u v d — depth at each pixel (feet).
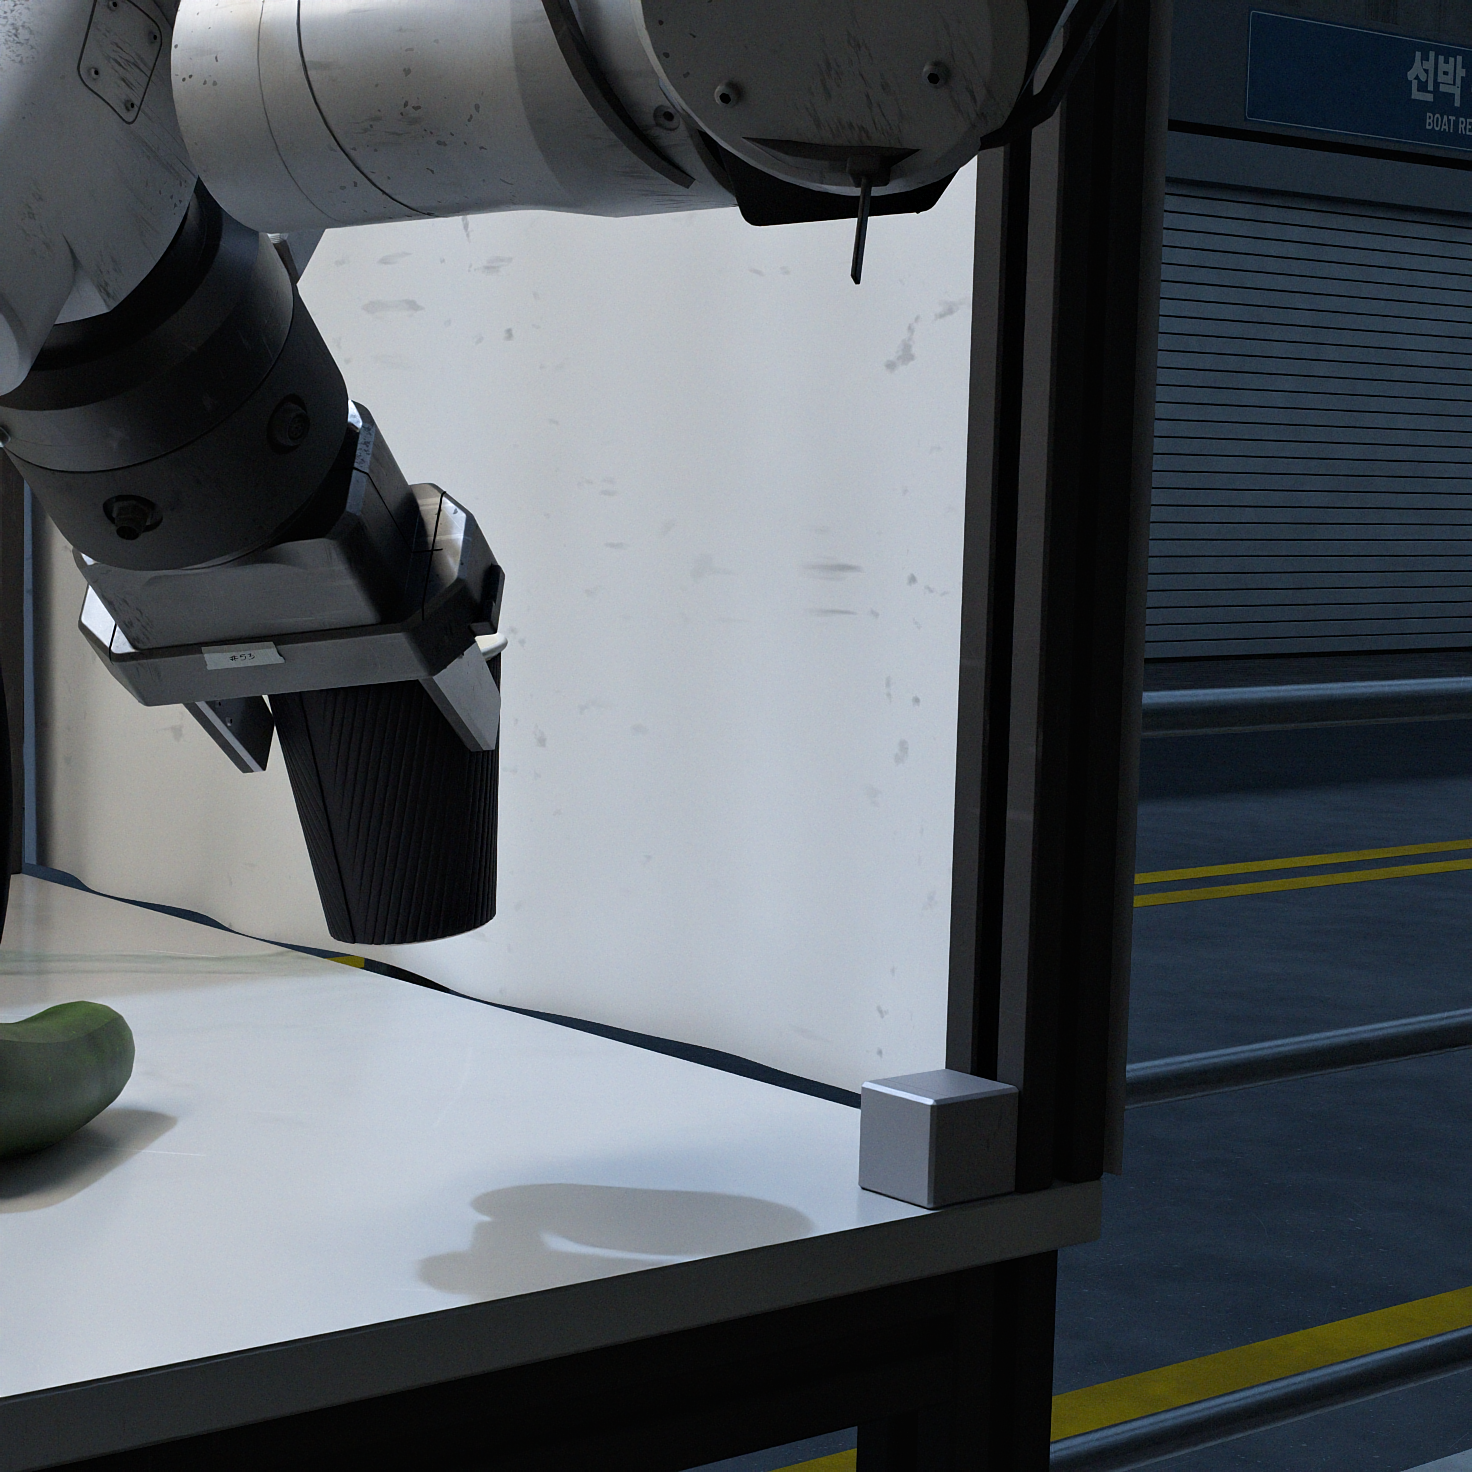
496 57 2.002
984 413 3.203
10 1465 2.455
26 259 2.224
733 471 3.844
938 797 3.520
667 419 3.924
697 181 2.007
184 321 2.414
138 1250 2.892
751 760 3.842
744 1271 2.958
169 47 2.375
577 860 4.100
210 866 4.883
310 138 2.106
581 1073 3.761
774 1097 3.654
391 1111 3.519
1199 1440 8.039
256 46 2.104
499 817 4.188
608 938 4.066
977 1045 3.257
